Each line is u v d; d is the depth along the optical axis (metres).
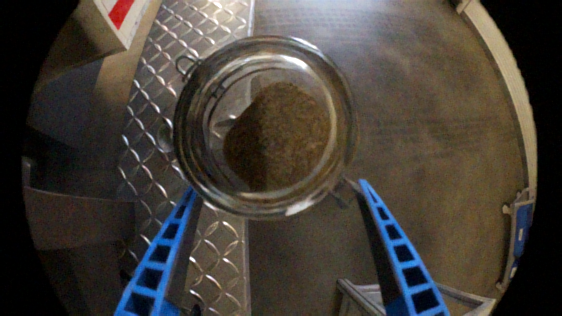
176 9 0.393
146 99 0.350
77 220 0.175
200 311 0.287
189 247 0.098
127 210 0.292
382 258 0.090
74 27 0.190
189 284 0.302
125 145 0.333
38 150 0.637
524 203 0.691
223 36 0.382
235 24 0.389
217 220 0.324
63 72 0.300
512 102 1.080
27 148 0.622
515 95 1.007
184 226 0.096
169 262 0.079
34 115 0.349
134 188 0.322
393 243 0.090
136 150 0.333
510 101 1.109
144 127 0.341
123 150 0.331
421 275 0.077
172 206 0.322
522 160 1.061
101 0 0.184
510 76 0.991
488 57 1.227
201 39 0.379
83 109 0.684
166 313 0.066
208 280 0.306
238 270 0.312
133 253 0.303
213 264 0.311
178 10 0.393
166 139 0.334
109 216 0.243
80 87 0.636
